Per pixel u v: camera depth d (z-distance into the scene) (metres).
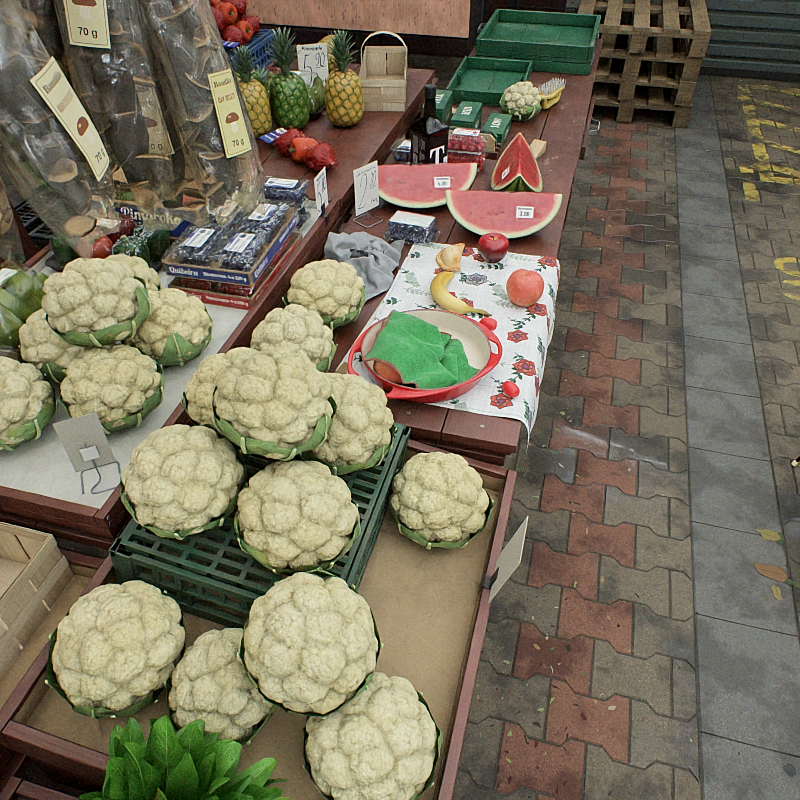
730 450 2.387
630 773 1.624
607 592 1.980
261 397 0.912
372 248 1.708
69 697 0.871
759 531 2.130
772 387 2.623
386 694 0.866
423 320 1.399
